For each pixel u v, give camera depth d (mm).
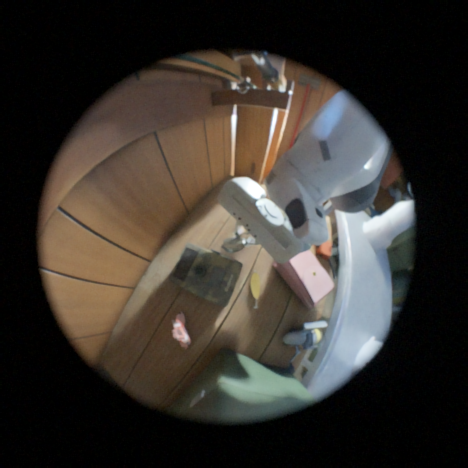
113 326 157
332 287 151
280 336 173
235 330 189
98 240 113
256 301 212
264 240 197
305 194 88
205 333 185
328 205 470
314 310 193
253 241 238
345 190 101
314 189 86
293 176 92
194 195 327
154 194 195
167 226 279
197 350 162
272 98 93
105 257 133
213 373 94
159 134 126
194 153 230
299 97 319
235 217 214
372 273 180
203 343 172
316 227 83
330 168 65
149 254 252
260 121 227
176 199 265
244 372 97
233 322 198
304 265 198
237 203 192
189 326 191
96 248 111
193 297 226
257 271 255
